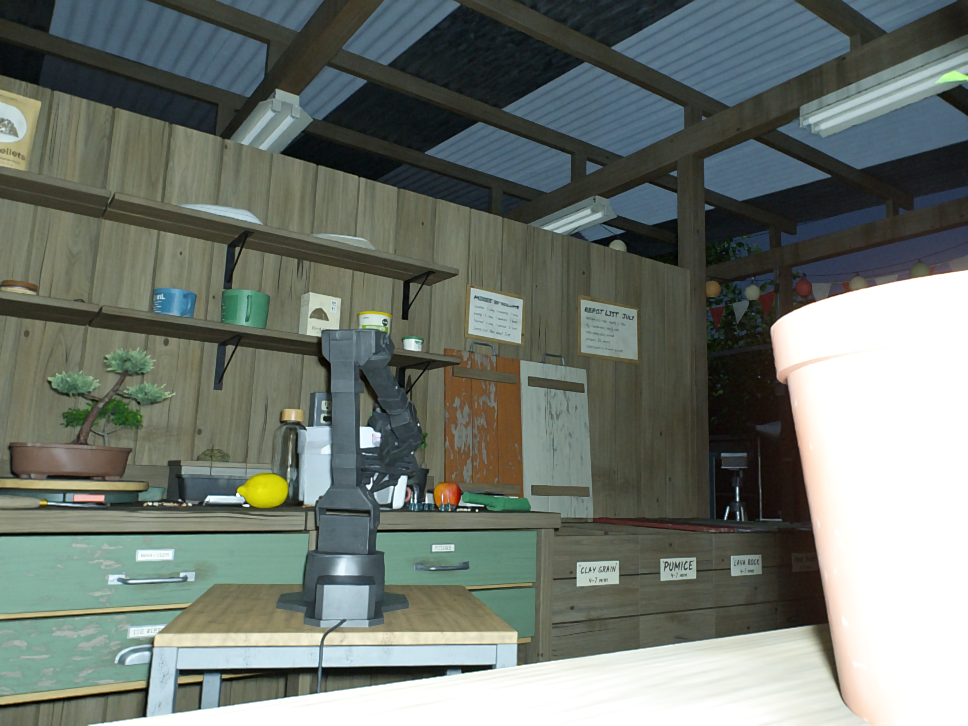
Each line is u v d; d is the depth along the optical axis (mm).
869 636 244
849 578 252
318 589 1028
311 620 1017
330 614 1019
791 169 4379
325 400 2205
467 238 2639
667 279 3230
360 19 2495
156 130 2069
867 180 4332
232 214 1986
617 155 4308
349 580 1080
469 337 2584
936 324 220
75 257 1916
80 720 1800
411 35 3227
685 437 3175
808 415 271
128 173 2013
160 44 3426
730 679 300
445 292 2557
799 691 285
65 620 1249
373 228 2428
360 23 2517
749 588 2339
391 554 1606
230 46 3415
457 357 2287
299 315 2244
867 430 241
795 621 2453
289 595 1213
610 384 2960
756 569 2366
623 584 2036
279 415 2172
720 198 4824
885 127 3771
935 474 223
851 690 257
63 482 1344
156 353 1999
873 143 3970
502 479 2501
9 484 1332
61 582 1252
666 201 5075
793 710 260
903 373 230
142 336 1984
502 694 268
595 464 2863
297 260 2261
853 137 3909
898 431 232
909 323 226
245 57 3498
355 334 1206
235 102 3861
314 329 2116
